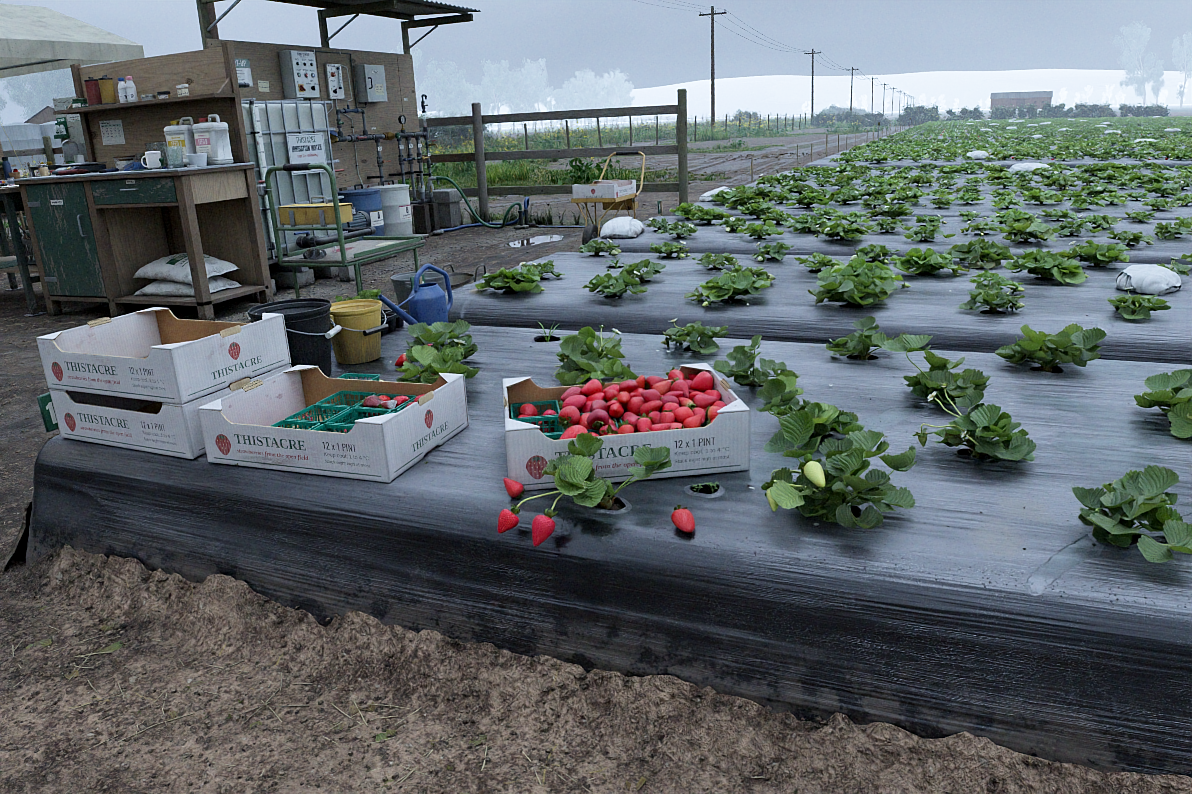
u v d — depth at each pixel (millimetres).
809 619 1295
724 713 1321
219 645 1642
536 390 1872
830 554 1314
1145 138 15924
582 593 1438
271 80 6786
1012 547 1296
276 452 1723
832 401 1999
